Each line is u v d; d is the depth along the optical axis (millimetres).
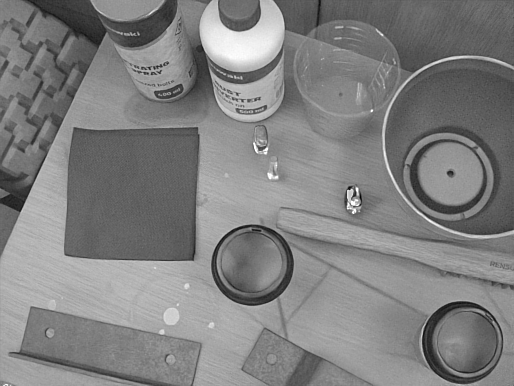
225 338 606
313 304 611
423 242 581
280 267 514
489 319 495
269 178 634
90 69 675
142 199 634
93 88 670
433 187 616
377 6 625
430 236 622
